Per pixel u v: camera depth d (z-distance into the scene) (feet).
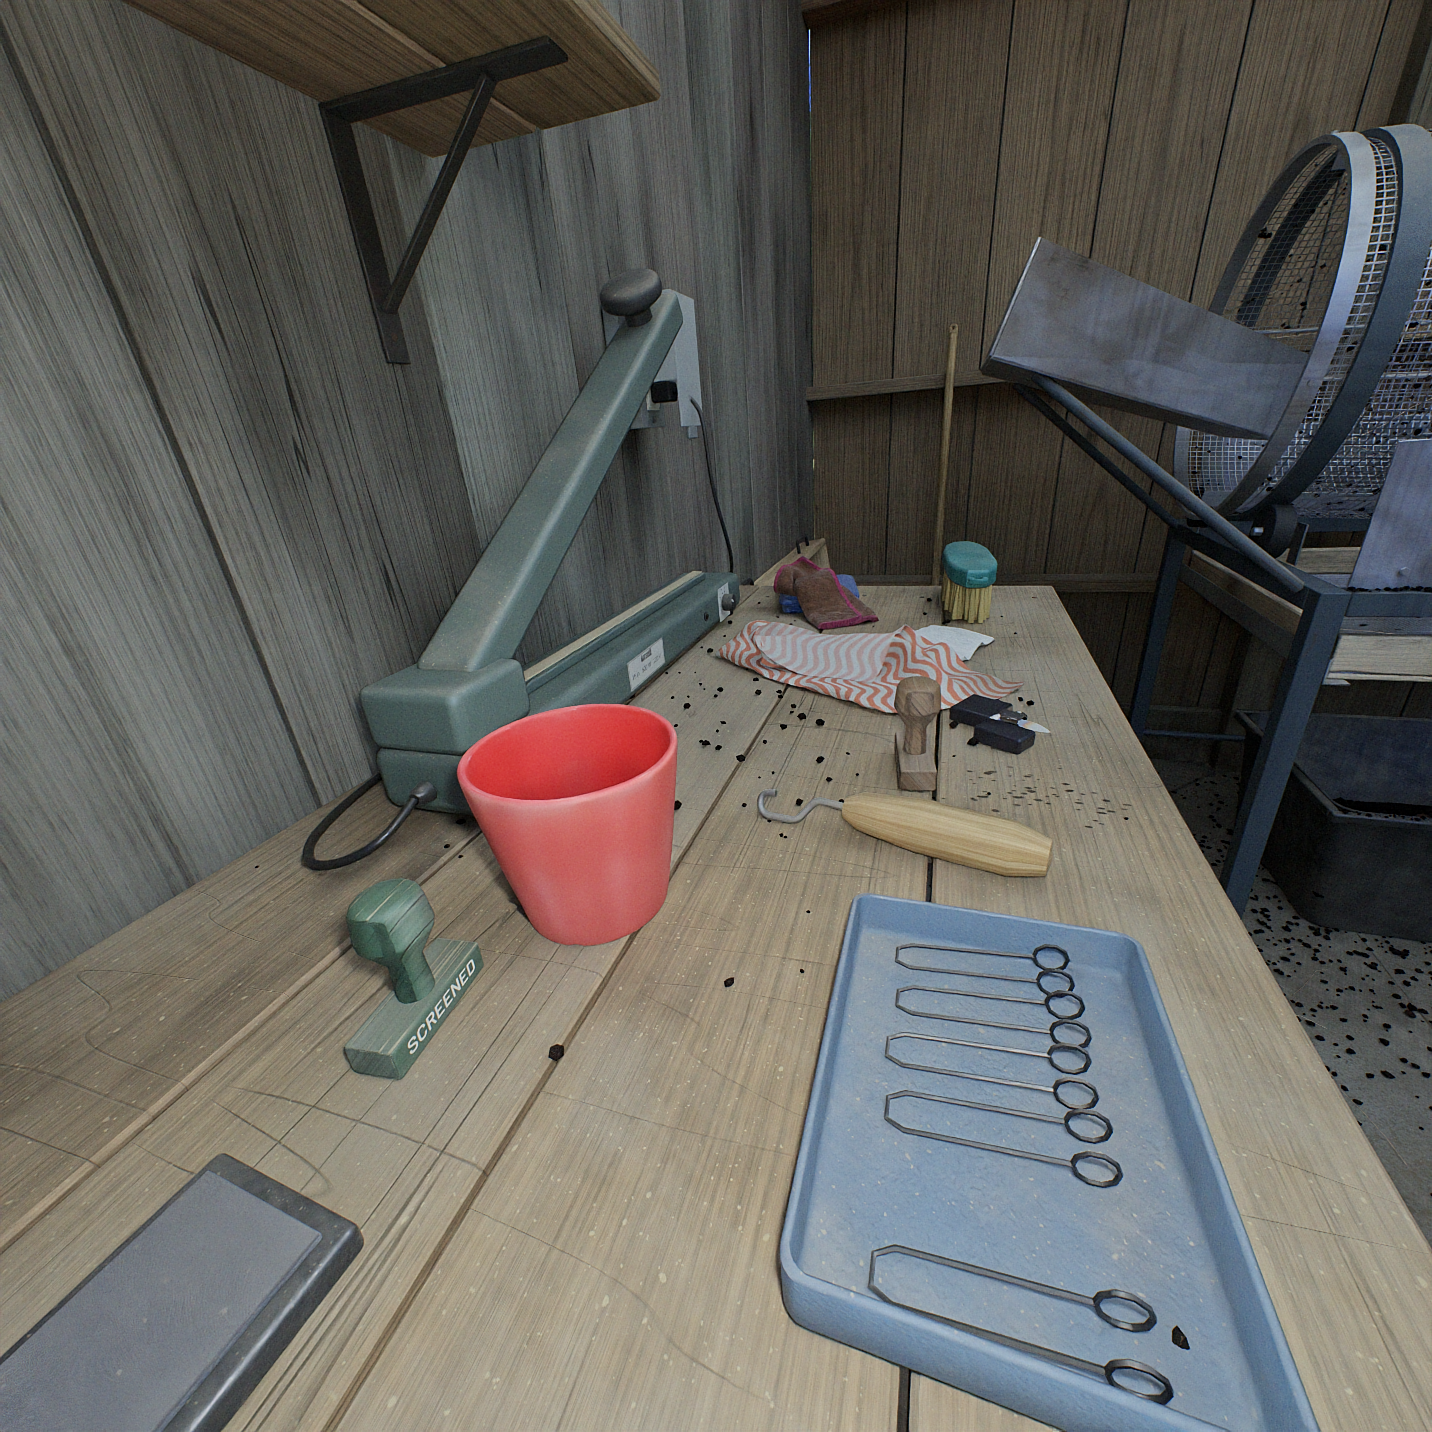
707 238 3.761
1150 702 6.929
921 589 3.085
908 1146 0.723
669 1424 0.546
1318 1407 0.533
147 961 1.104
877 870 1.182
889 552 7.134
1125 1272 0.609
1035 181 5.521
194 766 1.340
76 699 1.154
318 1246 0.651
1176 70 5.025
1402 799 5.485
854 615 2.621
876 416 6.621
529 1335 0.606
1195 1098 0.680
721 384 4.143
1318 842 4.520
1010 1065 0.803
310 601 1.554
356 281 1.621
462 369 1.980
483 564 1.569
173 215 1.249
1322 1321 0.580
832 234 6.113
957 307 6.039
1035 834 1.100
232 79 1.335
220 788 1.391
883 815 1.203
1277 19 4.781
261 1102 0.846
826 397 6.433
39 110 1.079
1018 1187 0.679
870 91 5.620
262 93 1.390
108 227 1.159
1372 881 4.416
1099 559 6.522
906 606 2.826
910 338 6.253
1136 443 6.038
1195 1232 0.632
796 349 5.967
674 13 3.182
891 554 7.136
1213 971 0.926
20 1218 0.740
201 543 1.325
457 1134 0.785
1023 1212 0.658
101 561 1.175
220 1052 0.926
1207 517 3.684
